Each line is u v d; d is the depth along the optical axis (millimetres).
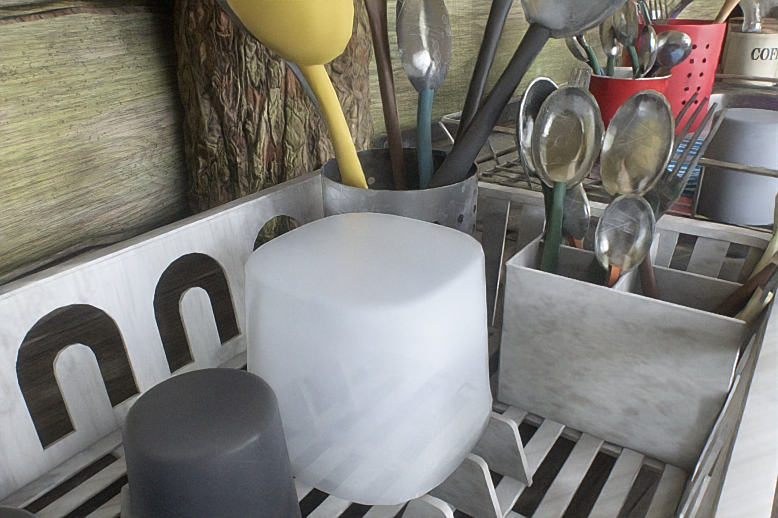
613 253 331
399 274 374
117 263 353
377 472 327
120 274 355
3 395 310
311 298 488
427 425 387
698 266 380
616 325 318
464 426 358
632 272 339
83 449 347
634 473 323
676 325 300
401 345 396
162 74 602
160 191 623
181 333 492
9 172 470
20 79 469
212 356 414
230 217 416
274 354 466
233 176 572
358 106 586
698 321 294
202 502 201
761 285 294
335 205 375
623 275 328
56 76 497
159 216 632
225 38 523
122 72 557
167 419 211
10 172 470
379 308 386
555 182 358
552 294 333
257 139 549
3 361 309
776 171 475
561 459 357
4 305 307
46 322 510
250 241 432
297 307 476
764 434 207
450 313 398
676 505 303
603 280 342
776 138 515
